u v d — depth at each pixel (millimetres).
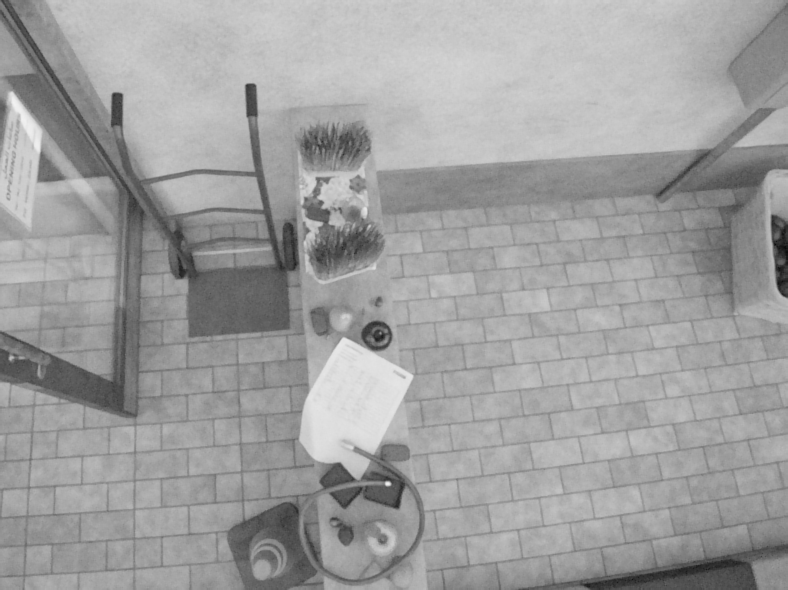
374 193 1814
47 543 2196
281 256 2670
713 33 1754
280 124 2005
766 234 2395
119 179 2415
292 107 1920
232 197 2478
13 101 1549
